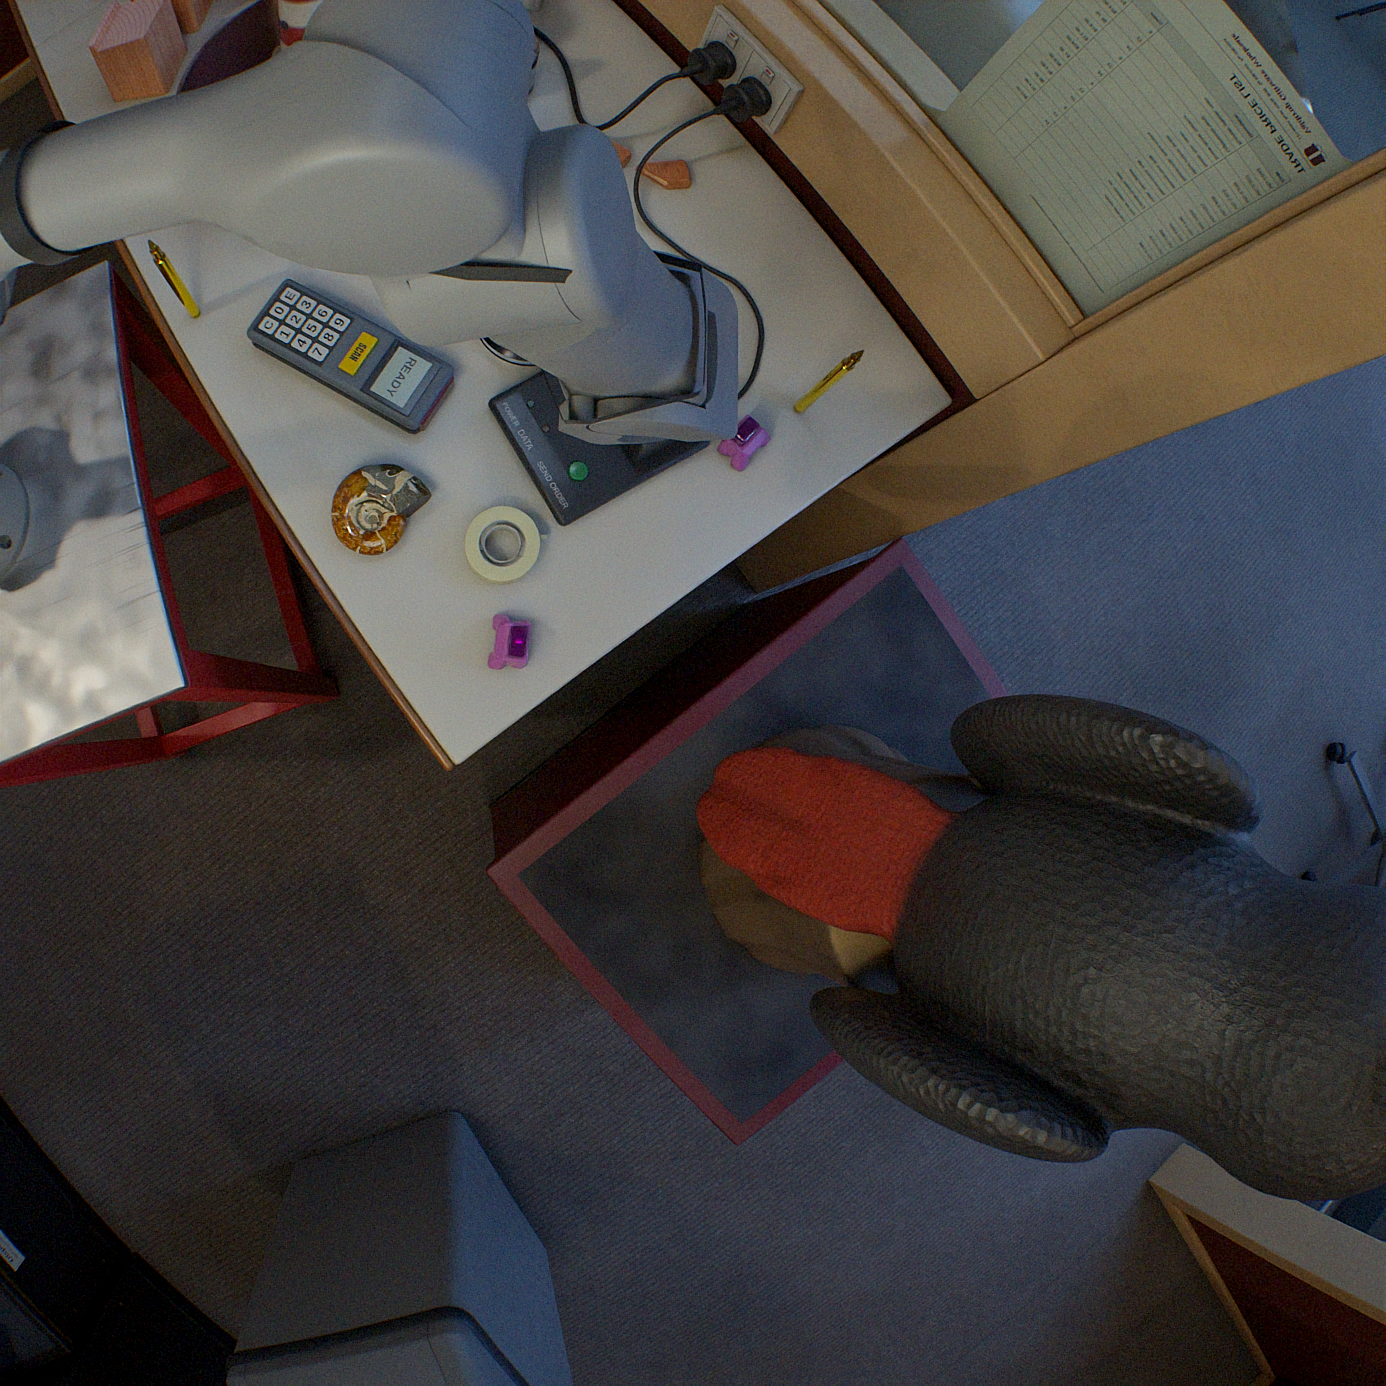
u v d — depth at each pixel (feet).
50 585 1.862
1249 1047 0.970
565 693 4.792
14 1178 3.370
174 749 3.877
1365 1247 3.521
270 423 2.033
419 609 2.110
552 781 3.809
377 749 4.546
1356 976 0.898
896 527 3.275
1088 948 1.178
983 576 5.412
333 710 4.498
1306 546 6.240
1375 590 6.506
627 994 2.836
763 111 2.157
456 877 4.612
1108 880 1.220
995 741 1.624
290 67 0.521
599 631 2.210
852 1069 5.086
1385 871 5.946
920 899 1.624
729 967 2.920
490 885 4.652
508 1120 4.597
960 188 2.043
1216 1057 1.011
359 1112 4.397
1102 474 5.690
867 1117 5.099
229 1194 4.149
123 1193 3.958
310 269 2.063
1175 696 5.768
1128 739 1.239
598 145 0.767
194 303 1.916
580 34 2.261
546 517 2.191
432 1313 2.552
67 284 1.872
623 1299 4.677
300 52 0.520
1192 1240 5.592
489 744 4.687
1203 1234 5.389
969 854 1.529
